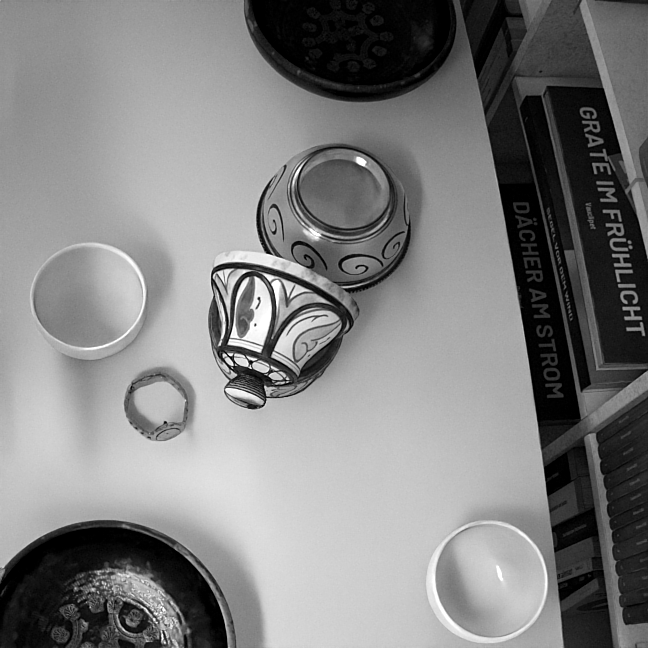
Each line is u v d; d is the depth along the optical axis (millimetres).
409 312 1062
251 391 892
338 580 1008
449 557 989
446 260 1074
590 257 1179
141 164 1097
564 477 1308
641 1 1035
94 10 1139
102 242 1078
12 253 1076
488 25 1403
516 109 1386
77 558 979
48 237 1080
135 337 1057
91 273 1041
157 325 1060
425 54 1087
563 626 1404
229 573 1009
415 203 1087
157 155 1099
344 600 1004
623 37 1030
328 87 1037
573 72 1289
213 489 1026
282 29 1105
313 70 1095
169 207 1086
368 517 1020
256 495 1024
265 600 1004
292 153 1099
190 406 1042
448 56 1127
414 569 1010
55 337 1025
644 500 1079
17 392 1046
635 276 1174
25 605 972
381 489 1025
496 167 1544
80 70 1122
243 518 1020
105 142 1102
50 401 1044
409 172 1095
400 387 1046
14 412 1042
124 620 983
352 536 1016
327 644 996
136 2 1141
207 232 1080
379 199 1008
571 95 1225
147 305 1000
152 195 1089
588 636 1401
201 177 1093
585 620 1406
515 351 1054
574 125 1216
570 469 1285
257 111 1110
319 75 1092
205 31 1132
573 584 1314
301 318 868
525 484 1026
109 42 1129
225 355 901
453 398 1044
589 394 1209
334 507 1022
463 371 1050
